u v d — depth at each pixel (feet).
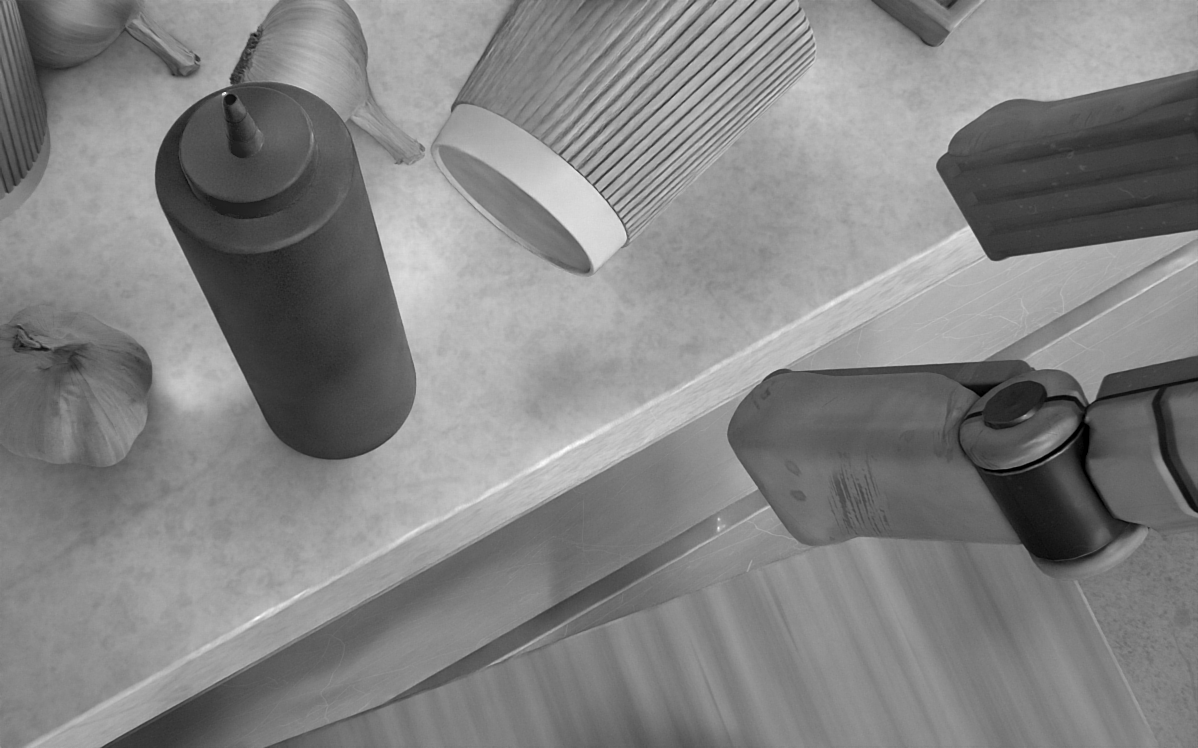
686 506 2.650
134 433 2.002
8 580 2.000
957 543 2.205
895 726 2.113
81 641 1.971
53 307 2.137
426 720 2.116
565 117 1.942
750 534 2.985
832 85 2.264
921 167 2.216
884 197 2.199
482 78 1.999
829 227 2.182
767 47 2.007
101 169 2.214
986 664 2.143
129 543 2.017
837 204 2.195
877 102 2.254
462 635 2.578
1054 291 2.763
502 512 2.116
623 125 1.956
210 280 1.668
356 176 1.634
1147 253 2.872
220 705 2.266
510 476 2.050
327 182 1.612
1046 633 2.159
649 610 2.170
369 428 2.002
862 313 2.225
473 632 2.595
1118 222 0.678
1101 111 0.663
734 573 3.148
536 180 1.941
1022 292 2.673
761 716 2.118
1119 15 2.308
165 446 2.065
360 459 2.058
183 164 1.580
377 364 1.896
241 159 1.582
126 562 2.008
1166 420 0.504
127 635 1.974
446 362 2.108
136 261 2.162
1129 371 0.523
